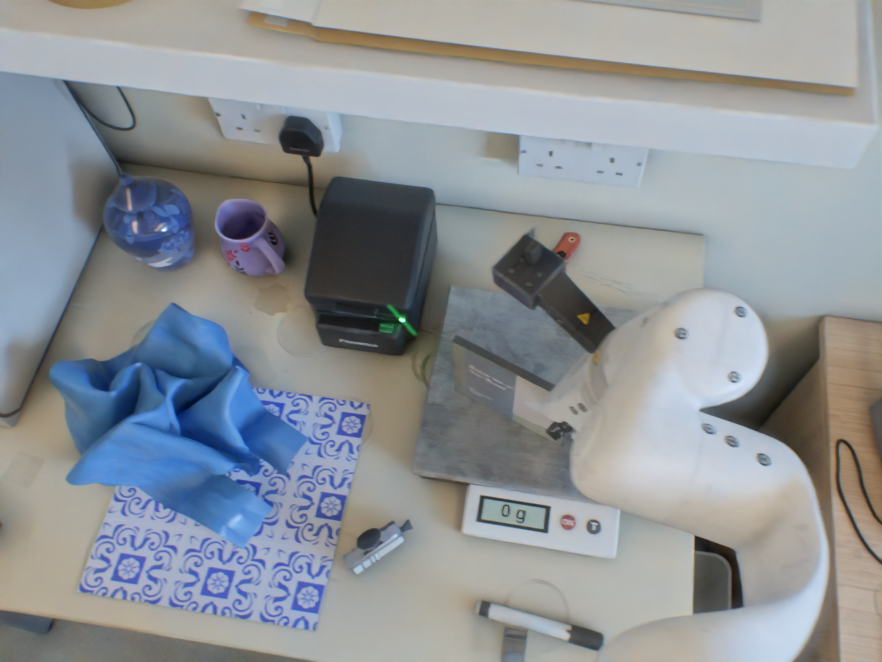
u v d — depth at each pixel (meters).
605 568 0.877
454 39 0.498
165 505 0.915
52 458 0.949
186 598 0.871
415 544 0.893
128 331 1.023
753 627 0.386
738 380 0.489
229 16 0.531
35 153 0.937
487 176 1.040
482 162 1.018
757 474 0.478
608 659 0.388
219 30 0.525
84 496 0.928
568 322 0.608
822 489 1.161
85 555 0.897
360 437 0.949
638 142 0.519
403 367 0.992
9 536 0.909
